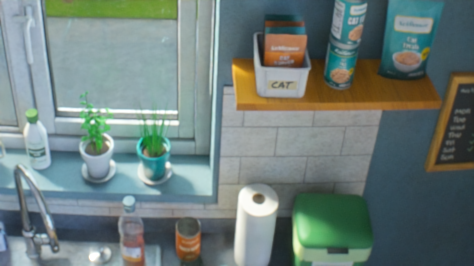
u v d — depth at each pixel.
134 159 1.713
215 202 1.613
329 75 1.289
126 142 1.713
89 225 1.631
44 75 1.613
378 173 1.578
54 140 1.708
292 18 1.287
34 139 1.597
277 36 1.211
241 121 1.468
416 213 1.664
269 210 1.437
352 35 1.223
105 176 1.635
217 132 1.494
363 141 1.510
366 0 1.199
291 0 1.321
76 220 1.622
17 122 1.703
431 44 1.286
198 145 1.721
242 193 1.488
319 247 1.357
